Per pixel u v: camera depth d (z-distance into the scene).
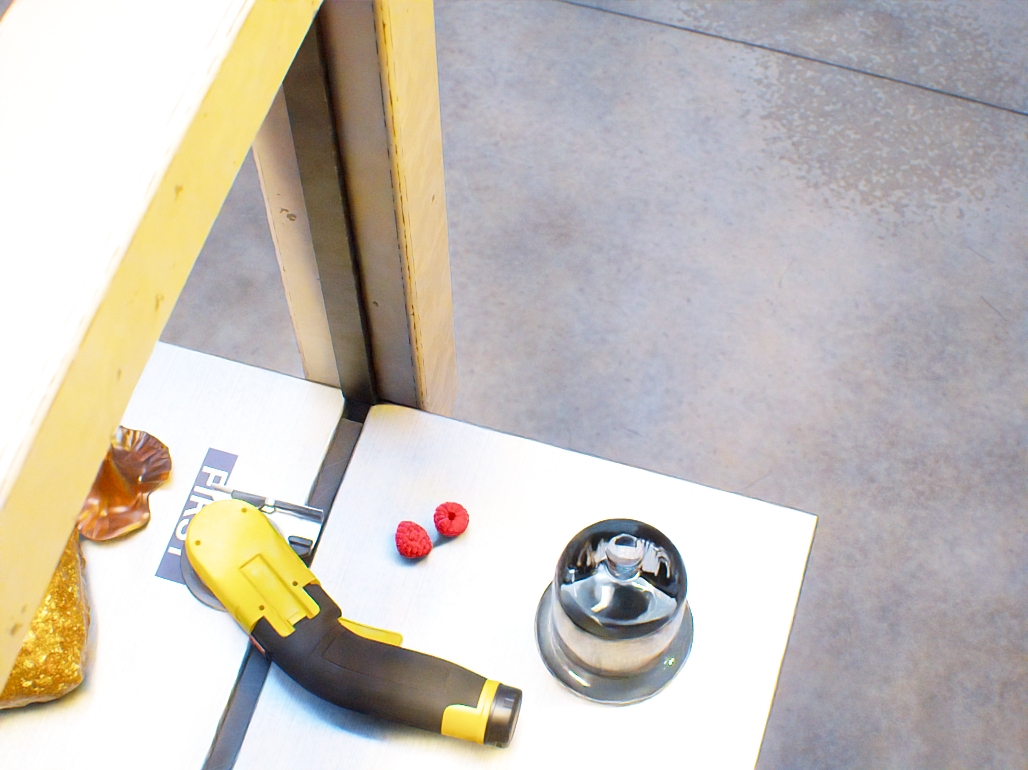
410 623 1.050
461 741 1.012
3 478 0.494
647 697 1.026
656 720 1.019
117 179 0.546
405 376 1.089
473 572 1.067
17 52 0.574
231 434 1.114
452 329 1.145
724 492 1.095
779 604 1.056
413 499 1.092
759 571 1.067
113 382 0.558
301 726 1.016
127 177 0.547
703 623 1.050
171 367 1.139
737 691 1.028
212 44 0.575
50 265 0.530
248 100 0.615
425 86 0.881
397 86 0.824
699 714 1.021
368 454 1.107
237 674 1.033
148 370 1.138
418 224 0.955
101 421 0.556
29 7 0.585
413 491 1.094
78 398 0.531
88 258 0.531
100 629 1.046
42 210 0.540
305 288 1.023
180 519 1.083
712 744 1.011
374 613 1.053
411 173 0.904
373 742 1.012
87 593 1.058
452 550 1.074
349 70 0.811
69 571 1.016
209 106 0.577
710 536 1.079
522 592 1.060
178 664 1.035
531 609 1.055
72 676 0.994
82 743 1.009
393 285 0.988
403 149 0.871
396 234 0.936
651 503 1.091
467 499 1.092
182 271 0.596
